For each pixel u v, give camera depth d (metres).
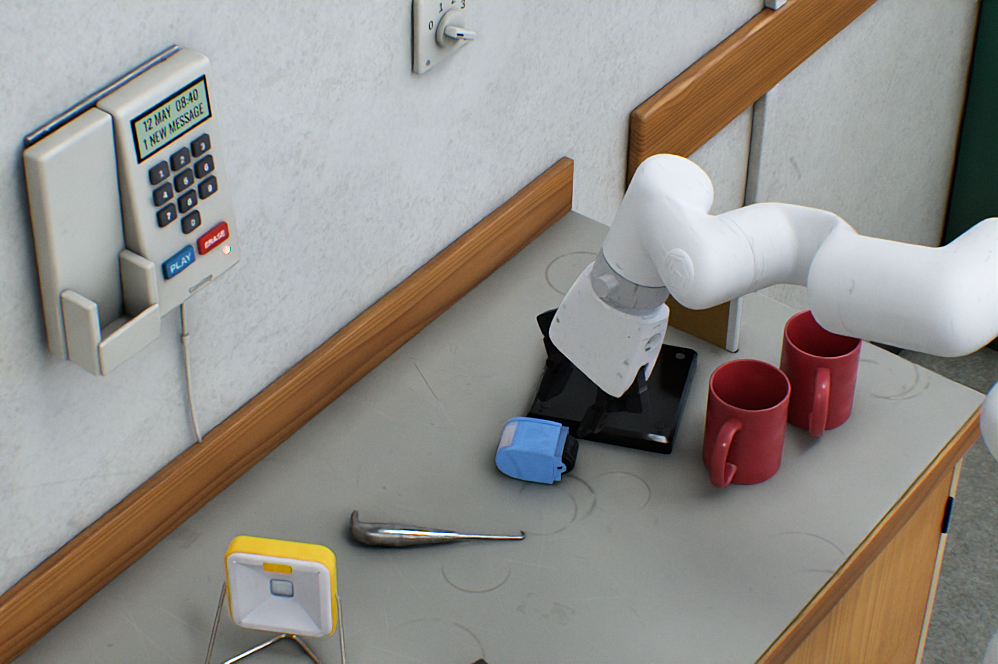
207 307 2.094
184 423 2.136
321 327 2.274
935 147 3.597
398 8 2.162
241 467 2.221
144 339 1.909
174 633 2.057
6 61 1.733
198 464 2.155
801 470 2.249
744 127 2.942
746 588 2.117
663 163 1.994
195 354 2.107
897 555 2.329
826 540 2.170
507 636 2.064
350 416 2.302
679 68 2.716
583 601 2.101
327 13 2.068
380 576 2.122
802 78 3.039
